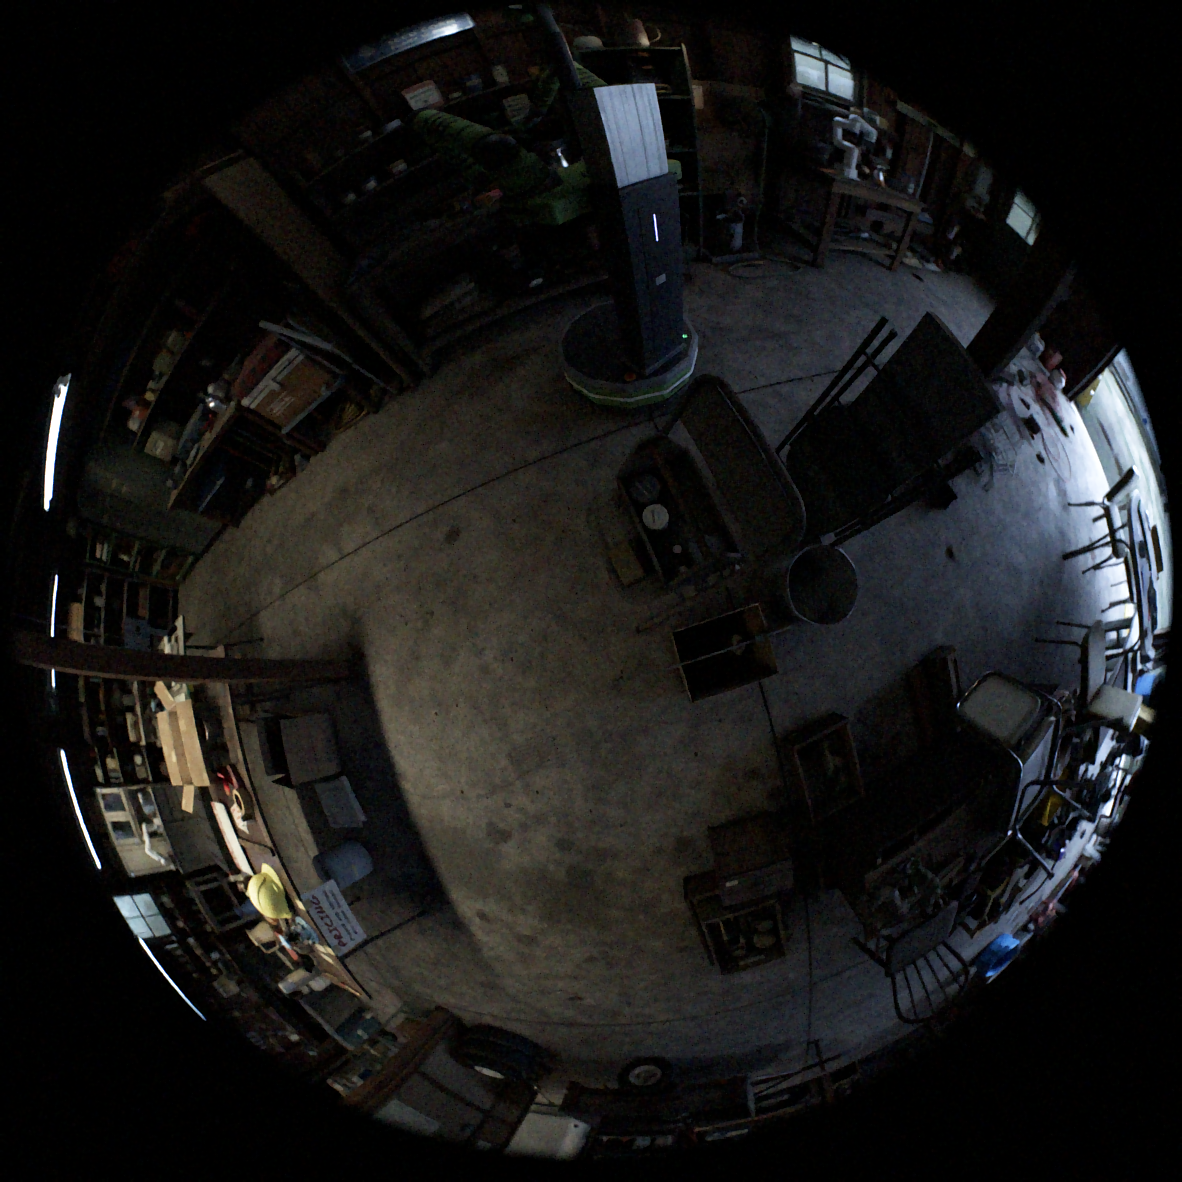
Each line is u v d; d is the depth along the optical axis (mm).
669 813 1221
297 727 1369
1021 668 871
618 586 965
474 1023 1052
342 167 606
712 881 1048
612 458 1523
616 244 714
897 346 1303
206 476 1726
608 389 1324
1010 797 431
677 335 1185
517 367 1738
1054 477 866
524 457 1615
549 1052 893
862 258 1438
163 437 1187
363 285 1095
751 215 1539
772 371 1440
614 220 623
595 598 1434
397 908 1347
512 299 1631
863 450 814
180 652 1114
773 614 1278
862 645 1171
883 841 670
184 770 760
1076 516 754
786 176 1059
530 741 1387
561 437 1594
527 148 890
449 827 1385
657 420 1512
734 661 1275
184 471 1348
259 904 571
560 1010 1031
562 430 1600
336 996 1039
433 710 1498
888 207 1009
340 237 1043
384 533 1727
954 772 711
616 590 965
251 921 1554
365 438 1912
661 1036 851
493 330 1849
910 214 746
